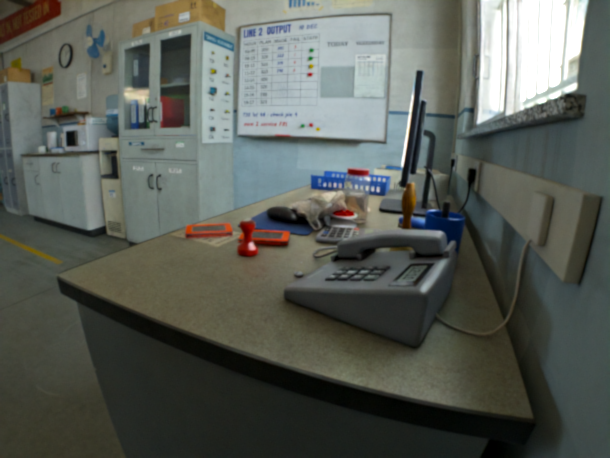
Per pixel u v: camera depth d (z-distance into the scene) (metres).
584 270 0.249
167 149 2.315
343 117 2.185
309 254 0.634
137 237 2.679
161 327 0.376
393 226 0.867
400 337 0.351
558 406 0.240
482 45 1.333
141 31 2.292
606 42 0.227
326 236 0.711
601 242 0.225
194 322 0.384
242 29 2.305
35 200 3.222
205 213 2.379
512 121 0.498
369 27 1.957
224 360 0.345
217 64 2.204
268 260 0.595
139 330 0.398
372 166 2.205
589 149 0.258
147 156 2.413
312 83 2.208
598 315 0.212
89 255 2.482
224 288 0.477
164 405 0.460
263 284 0.497
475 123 1.474
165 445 0.503
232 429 0.406
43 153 2.968
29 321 1.479
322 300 0.410
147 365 0.447
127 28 2.765
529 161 0.461
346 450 0.336
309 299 0.423
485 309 0.427
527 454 0.270
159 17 2.135
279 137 2.328
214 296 0.451
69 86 3.309
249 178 2.613
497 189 0.598
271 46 2.253
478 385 0.279
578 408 0.209
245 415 0.386
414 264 0.426
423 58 1.894
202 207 2.336
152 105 2.280
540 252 0.330
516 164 0.538
